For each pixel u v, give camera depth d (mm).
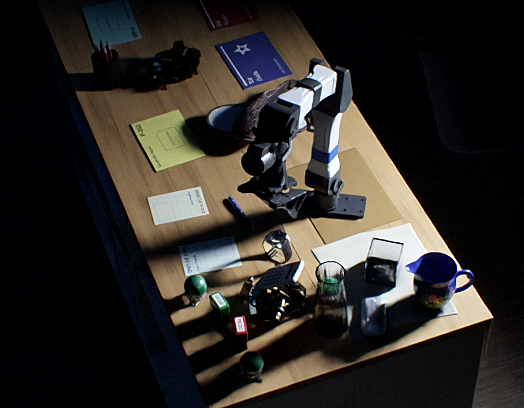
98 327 4045
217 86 3479
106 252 4136
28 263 4241
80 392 3876
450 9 930
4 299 4138
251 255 3055
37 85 4859
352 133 3333
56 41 3636
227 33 3634
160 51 3590
